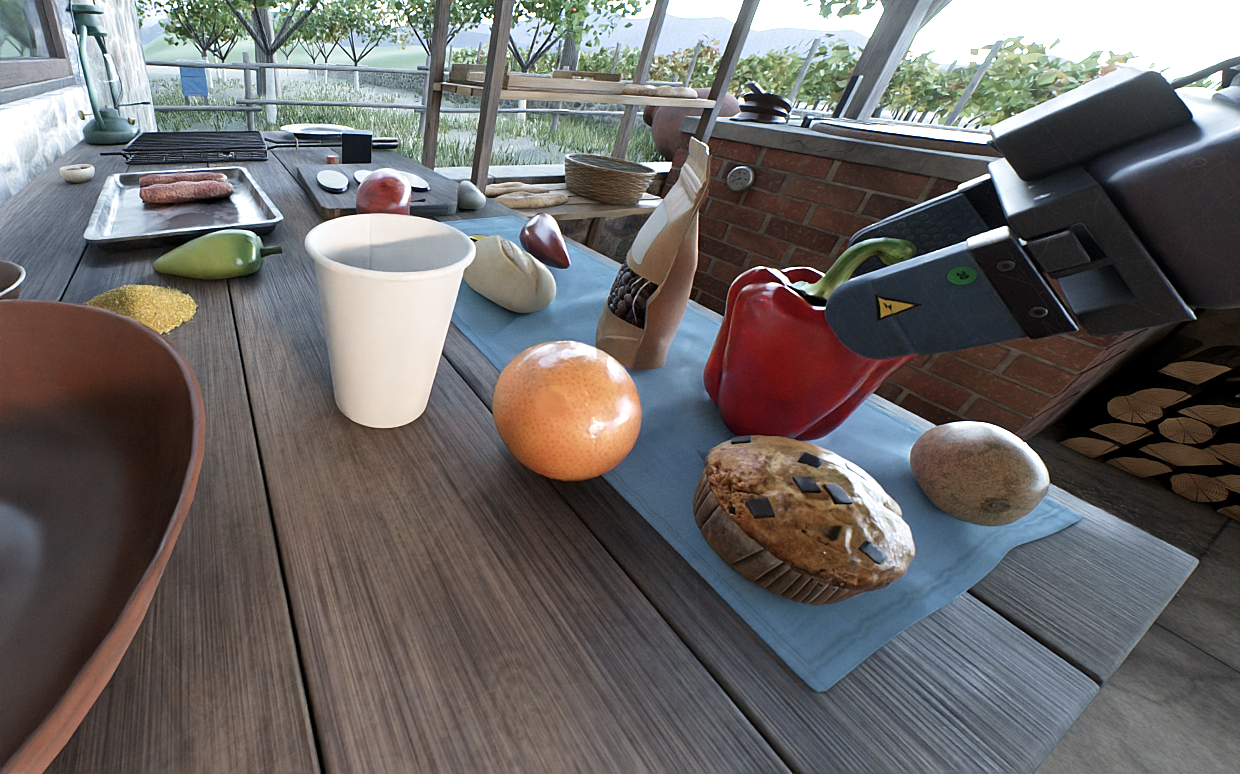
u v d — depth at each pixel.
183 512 0.119
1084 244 0.149
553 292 0.380
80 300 0.379
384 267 0.284
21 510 0.185
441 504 0.219
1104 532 0.214
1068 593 0.187
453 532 0.206
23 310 0.213
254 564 0.188
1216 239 0.122
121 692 0.147
